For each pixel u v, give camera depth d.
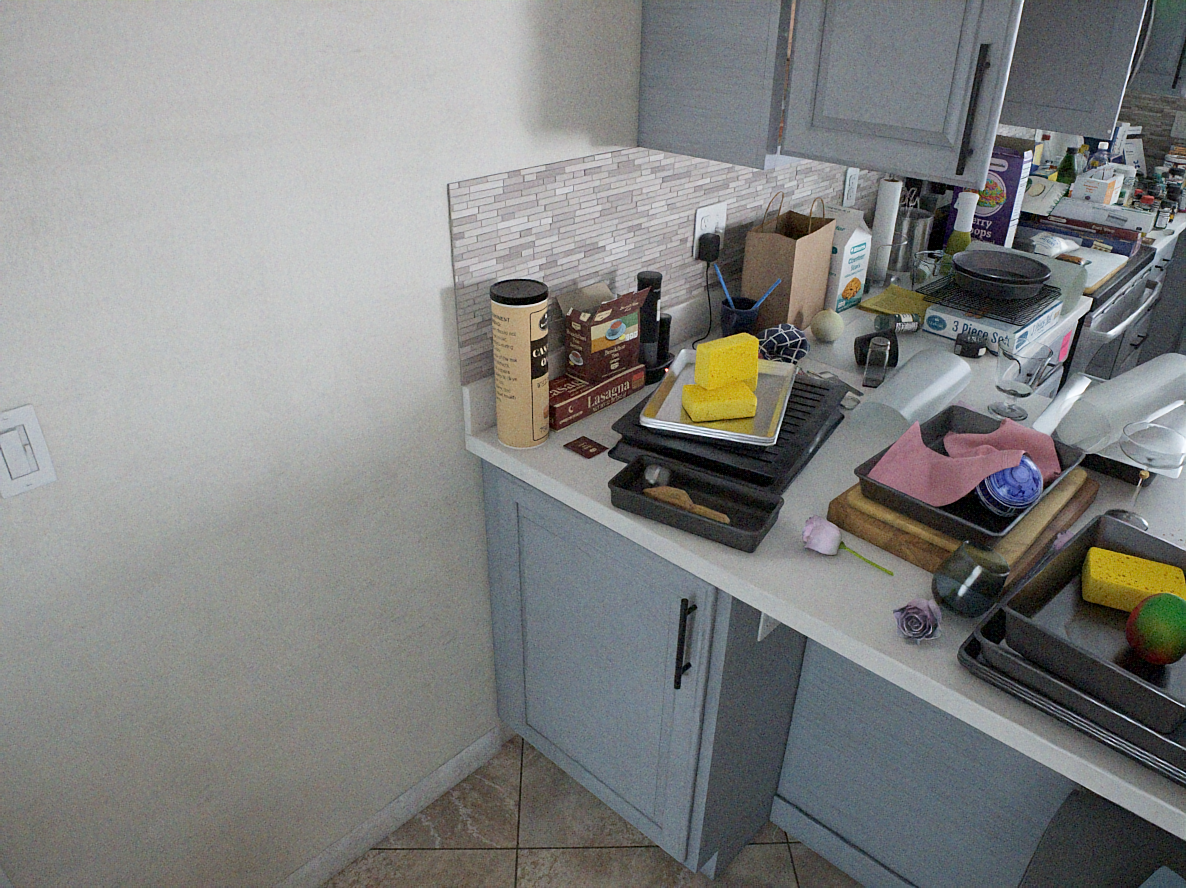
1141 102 3.755
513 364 1.494
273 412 1.310
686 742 1.517
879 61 1.334
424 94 1.303
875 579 1.255
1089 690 0.941
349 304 1.342
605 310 1.613
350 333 1.363
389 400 1.470
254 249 1.193
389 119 1.275
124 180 1.033
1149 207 3.078
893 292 2.321
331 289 1.308
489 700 2.008
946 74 1.274
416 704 1.815
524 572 1.698
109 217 1.035
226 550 1.334
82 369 1.076
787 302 1.976
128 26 0.972
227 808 1.522
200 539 1.292
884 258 2.398
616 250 1.758
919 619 1.112
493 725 2.057
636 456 1.532
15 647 1.133
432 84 1.307
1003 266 2.212
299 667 1.533
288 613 1.471
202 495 1.269
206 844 1.514
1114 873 1.138
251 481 1.324
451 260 1.461
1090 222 2.791
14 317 0.995
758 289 2.017
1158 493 1.468
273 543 1.396
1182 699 0.933
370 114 1.249
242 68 1.089
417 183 1.354
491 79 1.385
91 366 1.083
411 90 1.284
